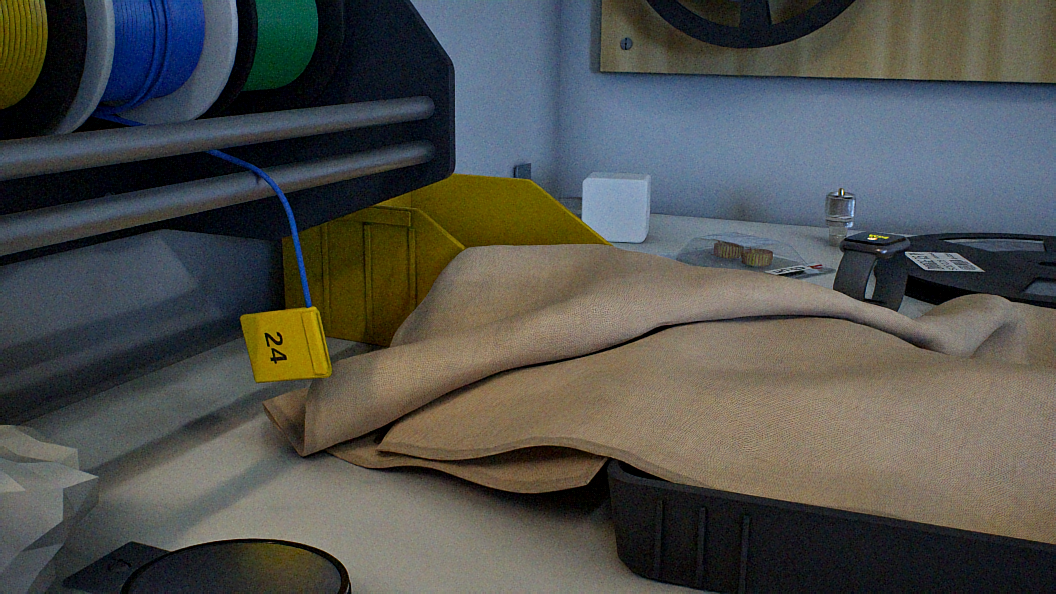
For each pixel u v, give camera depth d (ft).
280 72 1.150
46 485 0.743
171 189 0.825
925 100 2.258
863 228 2.371
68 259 1.270
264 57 1.100
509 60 2.325
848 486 0.803
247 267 1.579
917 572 0.738
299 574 0.689
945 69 2.186
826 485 0.808
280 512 0.944
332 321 1.467
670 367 0.975
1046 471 0.840
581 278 1.272
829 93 2.337
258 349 0.955
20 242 0.696
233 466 1.042
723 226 2.337
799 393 0.895
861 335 1.050
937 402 0.863
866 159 2.336
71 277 1.278
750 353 1.018
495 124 2.296
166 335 1.438
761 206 2.457
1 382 1.202
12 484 0.719
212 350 1.414
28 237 0.700
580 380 1.002
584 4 2.527
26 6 0.819
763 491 0.808
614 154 2.580
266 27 1.083
